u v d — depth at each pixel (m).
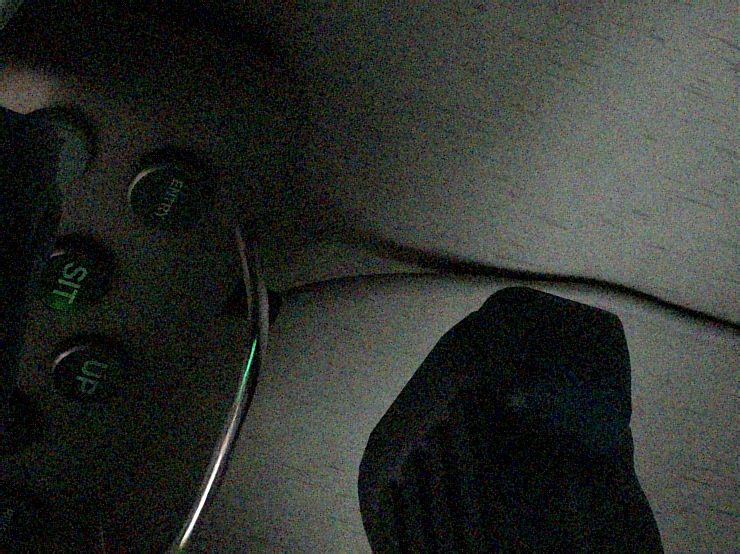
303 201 0.754
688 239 0.785
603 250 0.784
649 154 0.756
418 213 0.763
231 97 0.655
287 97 0.676
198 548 0.871
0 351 0.165
